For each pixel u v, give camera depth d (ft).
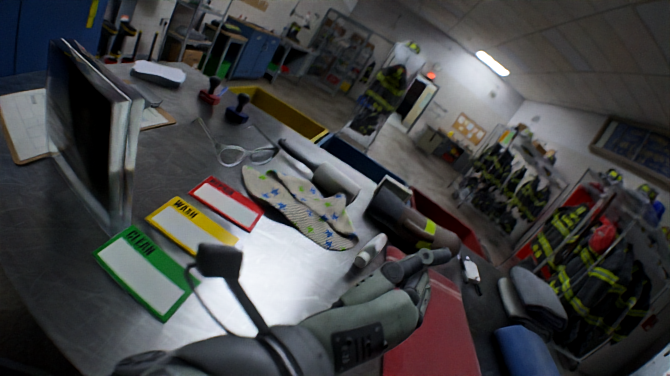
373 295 0.606
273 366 0.386
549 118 19.037
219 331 0.710
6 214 0.442
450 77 26.594
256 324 0.464
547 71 14.777
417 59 11.580
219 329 0.716
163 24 7.460
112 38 5.691
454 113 28.074
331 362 0.494
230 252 0.436
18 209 0.489
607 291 4.586
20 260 0.411
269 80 16.170
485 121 27.431
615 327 4.965
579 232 6.913
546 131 18.785
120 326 0.526
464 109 27.584
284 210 1.320
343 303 0.599
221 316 0.757
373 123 13.435
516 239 15.934
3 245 0.385
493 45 18.517
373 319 0.553
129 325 0.547
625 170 9.200
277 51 18.041
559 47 10.818
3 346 1.039
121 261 0.664
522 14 10.939
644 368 4.624
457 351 1.129
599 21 6.225
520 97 25.135
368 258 1.276
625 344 6.088
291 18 16.315
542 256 8.042
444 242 1.747
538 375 1.019
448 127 28.886
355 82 29.444
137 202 0.889
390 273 0.674
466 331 1.297
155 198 0.965
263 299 0.906
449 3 16.610
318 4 18.215
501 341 1.324
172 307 0.667
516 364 1.134
